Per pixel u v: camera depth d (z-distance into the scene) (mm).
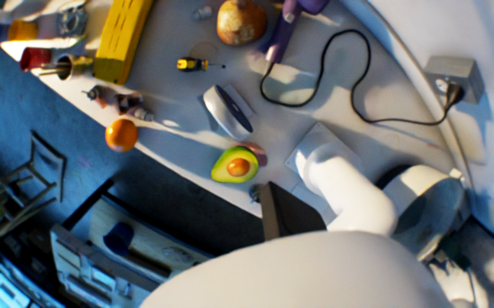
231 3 298
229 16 303
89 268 863
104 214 1425
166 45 370
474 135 299
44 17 297
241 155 417
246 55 384
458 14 129
